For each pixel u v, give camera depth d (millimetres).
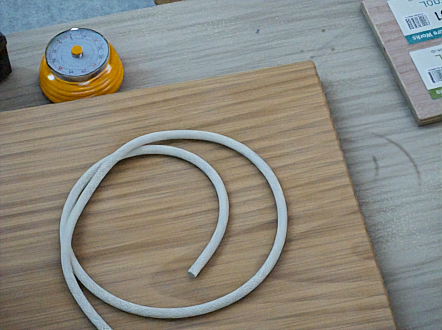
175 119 1233
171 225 1156
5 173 1196
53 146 1215
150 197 1176
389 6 1341
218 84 1260
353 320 1091
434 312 1123
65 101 1265
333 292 1109
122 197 1176
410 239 1171
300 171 1191
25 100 1284
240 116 1234
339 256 1132
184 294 1110
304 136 1217
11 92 1291
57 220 1161
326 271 1122
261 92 1253
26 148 1214
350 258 1130
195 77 1299
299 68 1272
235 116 1234
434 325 1114
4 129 1229
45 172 1196
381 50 1316
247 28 1341
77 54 1261
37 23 2371
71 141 1219
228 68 1306
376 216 1188
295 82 1260
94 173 1187
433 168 1222
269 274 1121
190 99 1249
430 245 1167
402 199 1199
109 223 1158
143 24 1347
